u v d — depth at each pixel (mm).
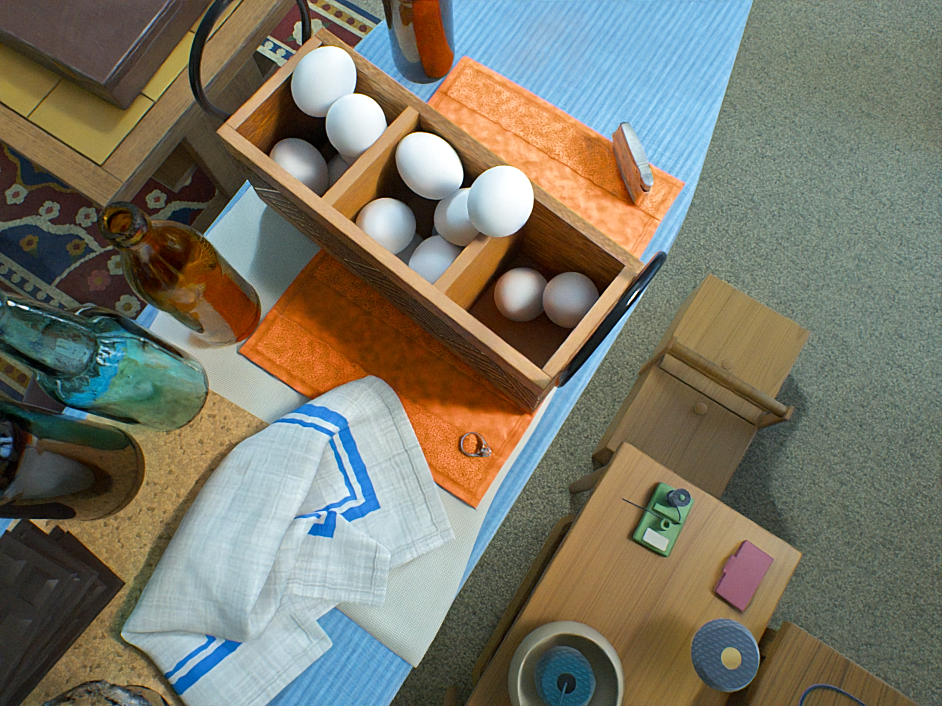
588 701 810
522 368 485
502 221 471
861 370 1525
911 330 1548
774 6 1748
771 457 1479
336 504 574
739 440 1313
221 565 531
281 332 611
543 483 1463
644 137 664
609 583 883
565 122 662
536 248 592
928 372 1525
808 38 1726
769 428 1494
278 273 628
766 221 1608
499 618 1399
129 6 1040
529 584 1273
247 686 532
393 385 600
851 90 1692
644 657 863
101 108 1079
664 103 672
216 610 528
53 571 515
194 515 551
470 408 595
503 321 608
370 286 612
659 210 641
